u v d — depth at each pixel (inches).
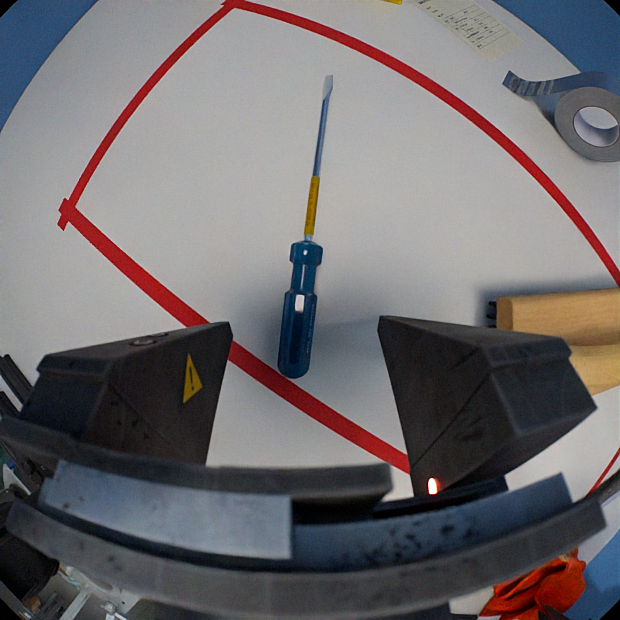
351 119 7.79
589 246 7.76
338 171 7.96
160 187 8.14
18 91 7.49
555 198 7.68
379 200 7.99
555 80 6.01
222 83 7.77
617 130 5.26
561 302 5.92
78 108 7.92
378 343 8.33
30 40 5.87
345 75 7.64
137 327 8.55
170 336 3.30
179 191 8.14
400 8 7.20
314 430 8.62
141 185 8.15
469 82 7.45
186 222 8.22
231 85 7.78
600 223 7.64
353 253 8.14
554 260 7.89
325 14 7.37
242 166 8.02
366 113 7.75
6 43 4.77
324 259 8.18
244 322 8.41
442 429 2.58
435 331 2.90
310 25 7.44
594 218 7.65
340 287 8.24
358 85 7.66
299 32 7.49
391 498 8.78
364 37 7.44
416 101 7.64
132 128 7.98
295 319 7.48
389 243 8.09
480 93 7.47
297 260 7.38
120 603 25.86
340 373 8.44
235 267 8.28
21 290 8.66
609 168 7.37
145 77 7.78
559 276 7.93
